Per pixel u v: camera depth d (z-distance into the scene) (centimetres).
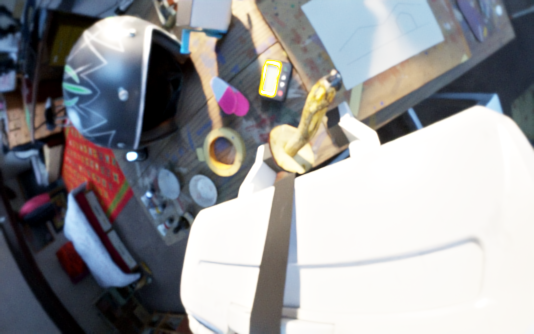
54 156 191.1
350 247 5.3
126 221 195.5
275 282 5.3
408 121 88.7
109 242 198.3
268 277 5.7
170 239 59.1
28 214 153.2
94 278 258.6
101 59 16.8
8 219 110.8
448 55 22.0
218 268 9.9
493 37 15.8
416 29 22.8
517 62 41.5
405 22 23.1
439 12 19.6
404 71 26.5
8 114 82.2
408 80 26.7
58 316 130.8
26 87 70.0
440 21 20.3
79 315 193.2
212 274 10.0
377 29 25.4
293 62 32.0
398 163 5.2
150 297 258.1
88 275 250.0
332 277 5.4
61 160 212.8
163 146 47.1
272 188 9.6
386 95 29.0
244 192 12.6
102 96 18.3
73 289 208.3
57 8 47.4
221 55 35.7
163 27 36.4
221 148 42.5
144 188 54.8
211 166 41.9
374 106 30.4
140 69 20.5
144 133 32.3
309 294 5.7
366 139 7.5
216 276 9.6
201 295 9.3
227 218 11.1
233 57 35.2
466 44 19.4
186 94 40.5
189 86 39.7
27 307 84.5
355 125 8.4
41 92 125.0
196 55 36.9
